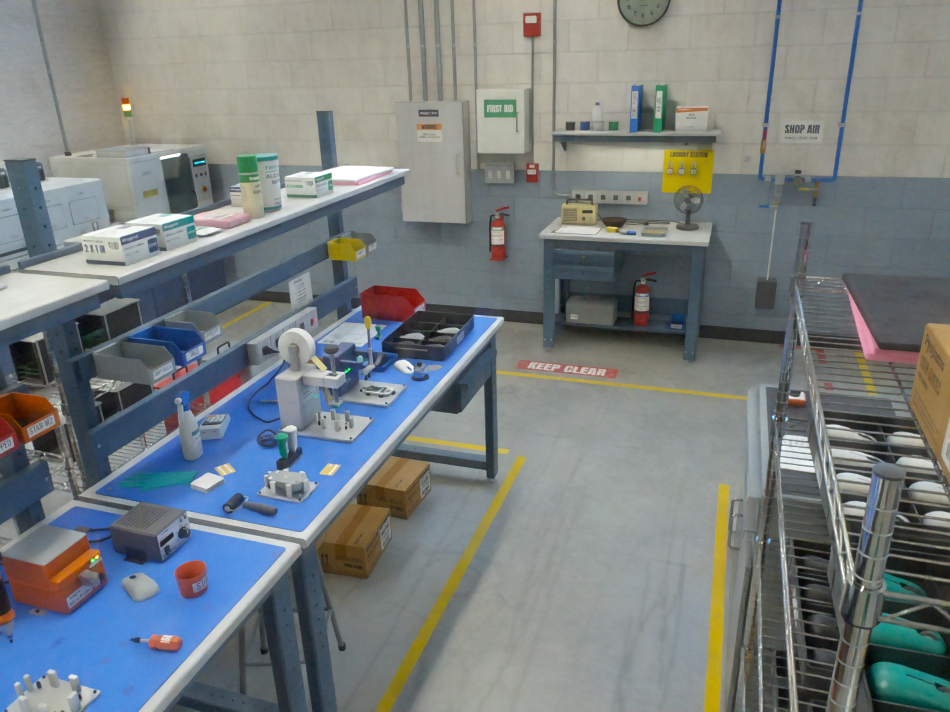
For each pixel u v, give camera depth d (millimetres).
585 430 4338
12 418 1781
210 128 6353
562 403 4678
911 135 4756
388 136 5873
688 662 2684
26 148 5748
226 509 2072
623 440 4215
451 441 4261
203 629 1663
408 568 3219
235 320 6345
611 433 4296
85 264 1967
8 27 5514
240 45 5987
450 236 6017
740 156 5119
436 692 2590
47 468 2049
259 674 2689
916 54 4592
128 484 2238
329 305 3435
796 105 4899
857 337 5305
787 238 5216
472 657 2735
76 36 6079
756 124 5015
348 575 3178
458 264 6085
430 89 5630
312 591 2103
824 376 4944
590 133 5121
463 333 3271
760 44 4837
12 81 5585
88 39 6193
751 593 1927
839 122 4830
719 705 2504
